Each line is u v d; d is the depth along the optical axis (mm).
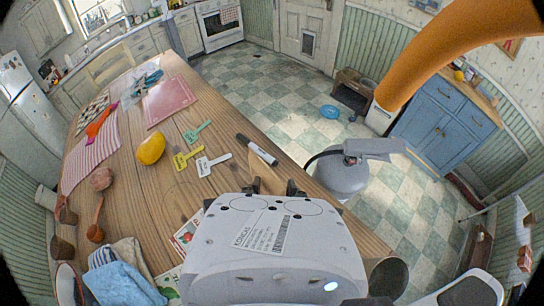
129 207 323
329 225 91
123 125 514
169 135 466
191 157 416
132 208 323
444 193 941
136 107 575
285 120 1499
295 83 1840
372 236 278
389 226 887
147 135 472
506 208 440
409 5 760
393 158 1205
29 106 499
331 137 1366
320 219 98
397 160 1190
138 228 293
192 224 309
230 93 1778
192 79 654
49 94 855
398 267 170
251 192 162
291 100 1661
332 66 1779
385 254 249
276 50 2349
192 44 2200
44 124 739
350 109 1565
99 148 445
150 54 1825
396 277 166
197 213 325
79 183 351
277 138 1382
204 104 543
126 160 413
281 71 2010
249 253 61
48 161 792
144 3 1587
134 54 1648
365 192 1060
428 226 818
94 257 175
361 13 1129
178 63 781
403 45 1017
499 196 587
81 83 1233
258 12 2093
